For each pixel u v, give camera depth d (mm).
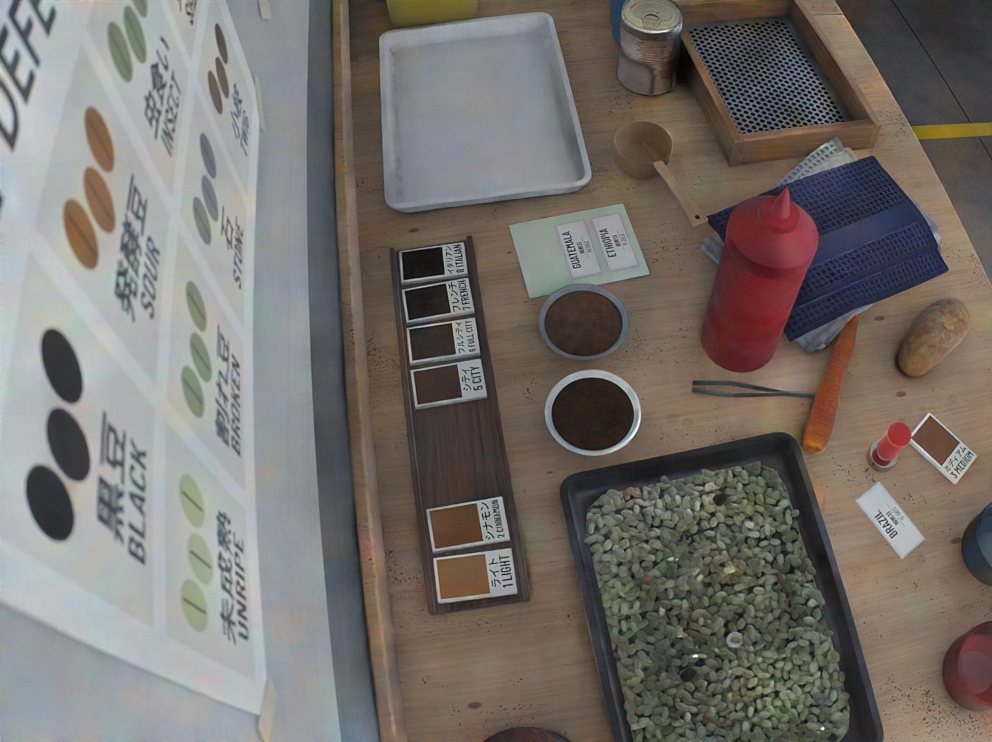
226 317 447
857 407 843
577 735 707
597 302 888
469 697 728
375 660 688
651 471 806
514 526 788
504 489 811
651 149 1008
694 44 1091
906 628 732
